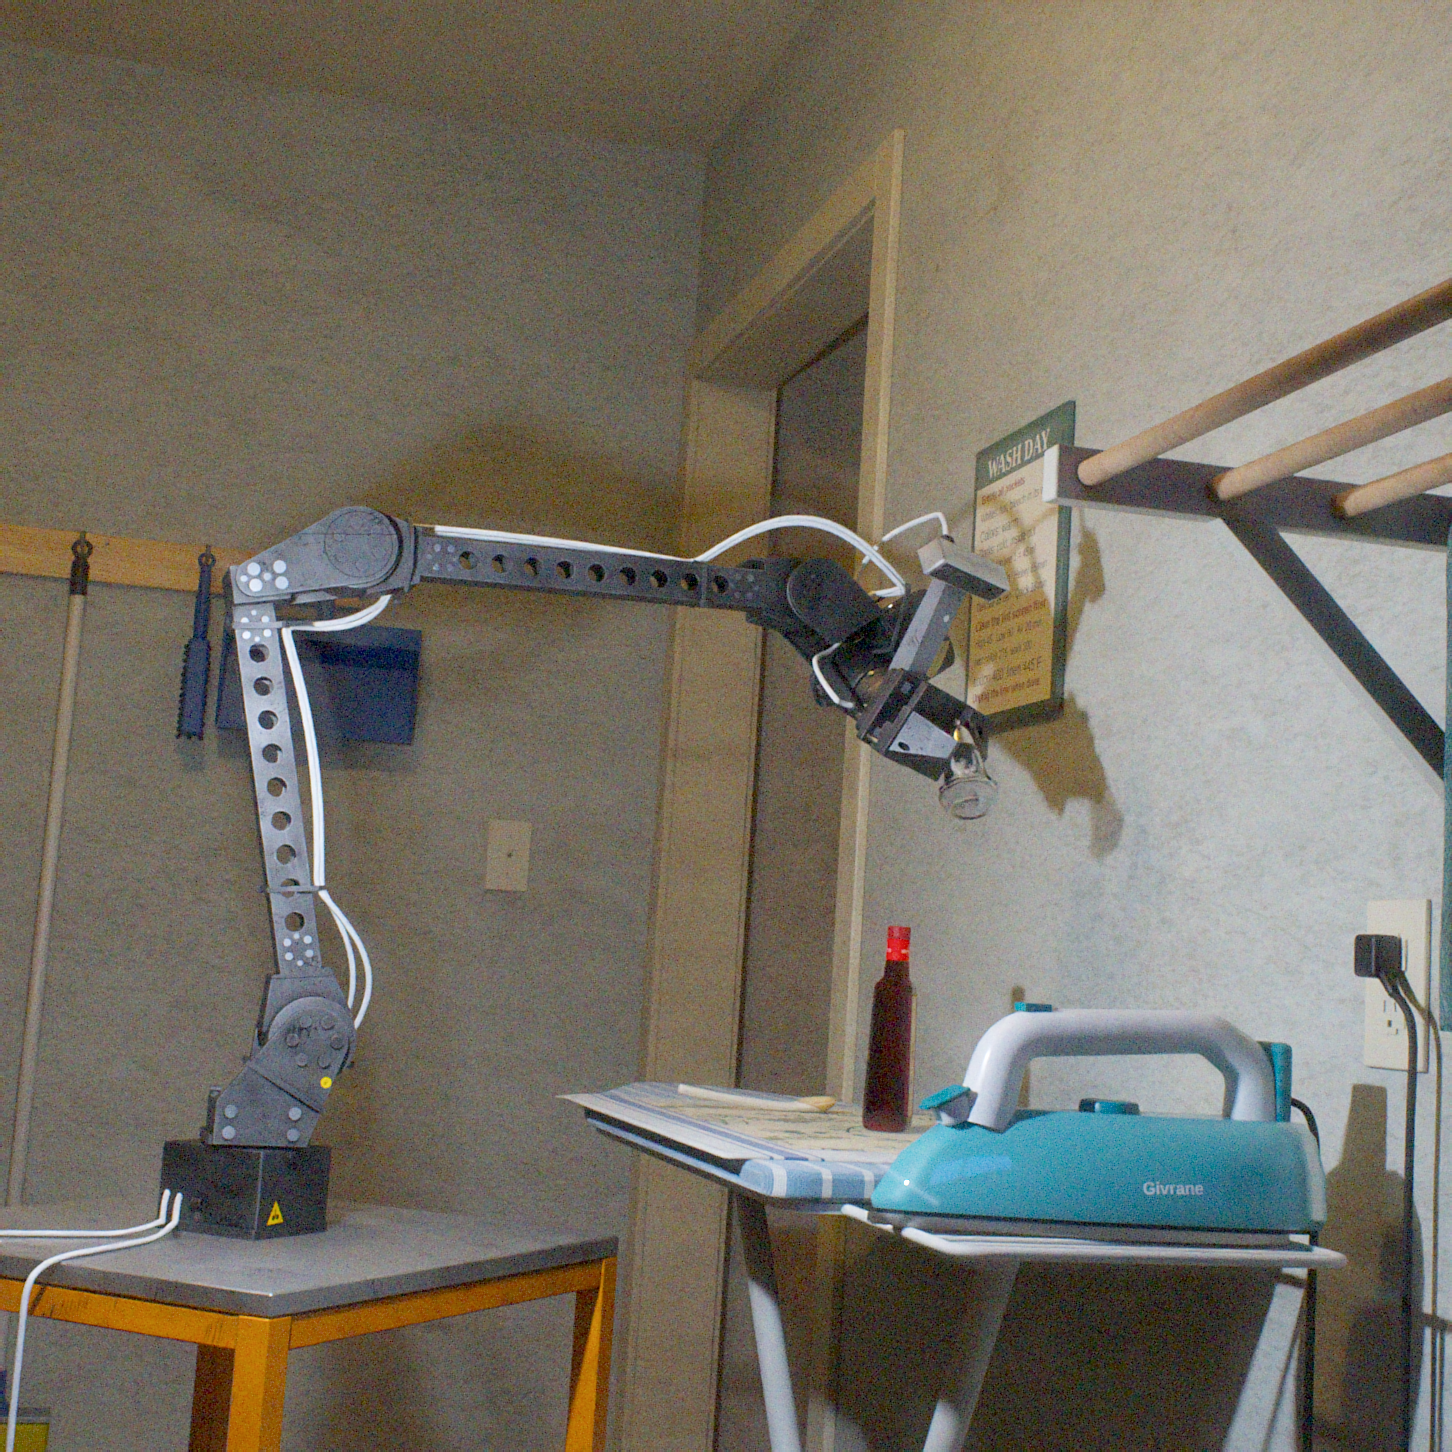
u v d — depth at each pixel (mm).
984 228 2327
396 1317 1472
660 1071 3387
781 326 3209
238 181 3440
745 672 3498
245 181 3443
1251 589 1679
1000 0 2347
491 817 3436
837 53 2944
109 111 3398
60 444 3320
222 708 3271
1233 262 1761
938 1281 2167
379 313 3478
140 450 3352
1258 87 1748
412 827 3400
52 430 3319
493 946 3414
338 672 3339
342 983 3344
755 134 3343
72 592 3231
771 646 3595
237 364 3407
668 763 3454
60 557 3285
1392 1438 1391
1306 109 1668
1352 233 1583
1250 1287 1581
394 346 3479
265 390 3415
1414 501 1279
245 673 1670
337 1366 3278
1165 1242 1338
